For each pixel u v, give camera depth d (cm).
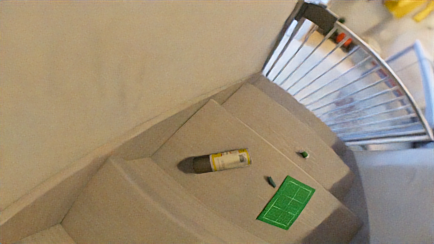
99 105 13.3
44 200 9.4
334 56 115.6
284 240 30.7
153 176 28.8
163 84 21.2
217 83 41.5
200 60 24.0
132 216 16.4
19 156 6.1
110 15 7.1
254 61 54.0
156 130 27.8
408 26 46.6
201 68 26.7
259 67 72.7
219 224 27.4
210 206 34.0
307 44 117.7
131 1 7.3
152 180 26.9
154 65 16.2
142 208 16.8
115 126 18.6
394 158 37.5
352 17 93.0
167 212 17.2
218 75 36.9
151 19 10.3
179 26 13.7
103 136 17.5
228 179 35.8
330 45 119.7
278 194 34.3
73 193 15.2
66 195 13.6
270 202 33.8
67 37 5.7
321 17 31.7
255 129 58.2
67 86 8.3
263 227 32.2
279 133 57.8
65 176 12.2
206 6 13.5
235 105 60.5
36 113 6.7
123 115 18.5
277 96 82.2
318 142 56.8
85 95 10.7
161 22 11.5
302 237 30.6
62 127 10.1
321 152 55.7
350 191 49.4
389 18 58.7
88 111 12.4
